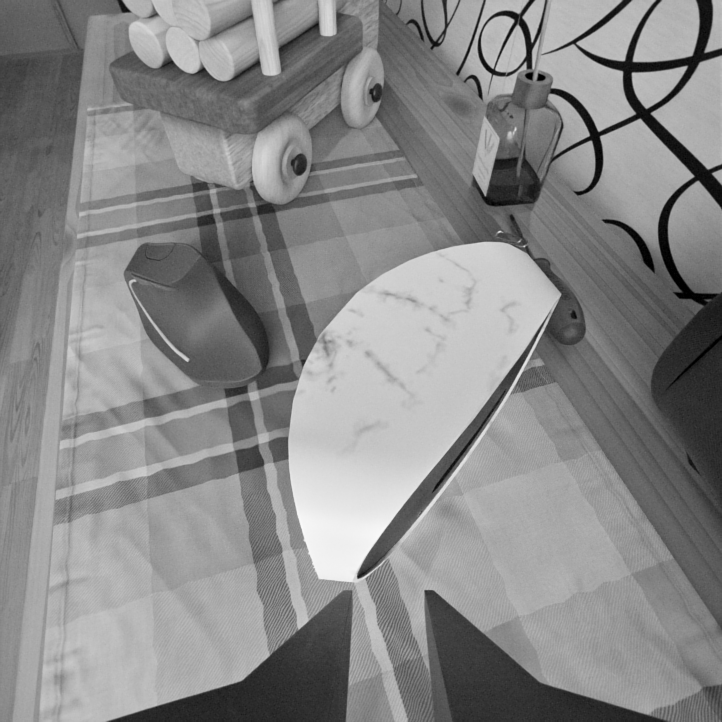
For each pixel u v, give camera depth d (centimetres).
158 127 47.1
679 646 20.6
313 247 36.3
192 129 31.8
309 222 38.1
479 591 21.8
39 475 24.9
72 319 31.4
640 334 31.7
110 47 59.2
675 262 37.2
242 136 32.9
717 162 32.0
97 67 55.6
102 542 22.8
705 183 33.2
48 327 154.8
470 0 55.1
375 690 19.4
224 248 36.0
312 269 34.8
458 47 60.2
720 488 22.5
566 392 28.7
